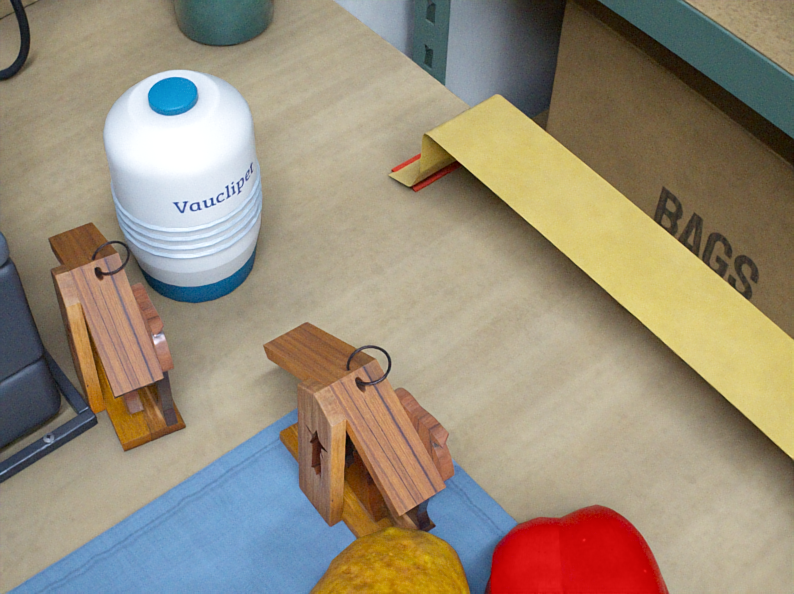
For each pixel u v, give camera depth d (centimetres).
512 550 42.0
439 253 59.0
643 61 87.3
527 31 116.0
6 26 70.1
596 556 40.7
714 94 84.2
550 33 119.0
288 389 53.5
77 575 46.9
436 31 97.3
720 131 84.0
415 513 47.7
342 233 59.6
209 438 51.6
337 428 43.2
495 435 52.2
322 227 59.8
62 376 52.6
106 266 47.0
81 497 49.4
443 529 49.0
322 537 48.6
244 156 50.8
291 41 69.3
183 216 50.8
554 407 53.3
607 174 98.1
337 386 43.3
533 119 121.3
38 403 49.4
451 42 108.7
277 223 59.9
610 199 54.7
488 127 57.3
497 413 53.0
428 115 65.4
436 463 43.6
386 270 58.2
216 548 48.1
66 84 66.5
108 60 68.0
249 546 48.2
